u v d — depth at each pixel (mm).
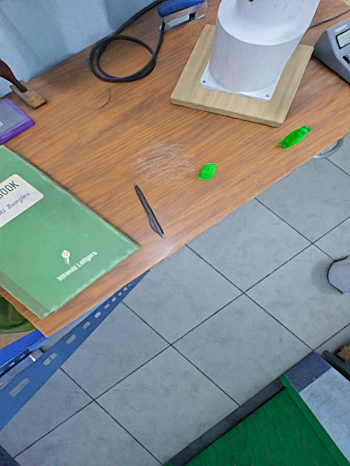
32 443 917
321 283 995
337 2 317
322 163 1066
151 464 906
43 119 296
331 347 960
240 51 221
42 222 254
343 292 966
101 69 298
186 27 313
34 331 594
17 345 589
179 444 915
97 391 941
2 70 240
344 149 1074
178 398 937
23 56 286
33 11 252
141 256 272
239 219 1033
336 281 927
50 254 249
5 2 232
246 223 1030
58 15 269
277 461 711
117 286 268
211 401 935
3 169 262
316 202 1042
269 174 285
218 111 288
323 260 1007
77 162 288
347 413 675
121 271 270
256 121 289
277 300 986
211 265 1006
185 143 291
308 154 288
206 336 968
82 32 302
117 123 295
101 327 974
